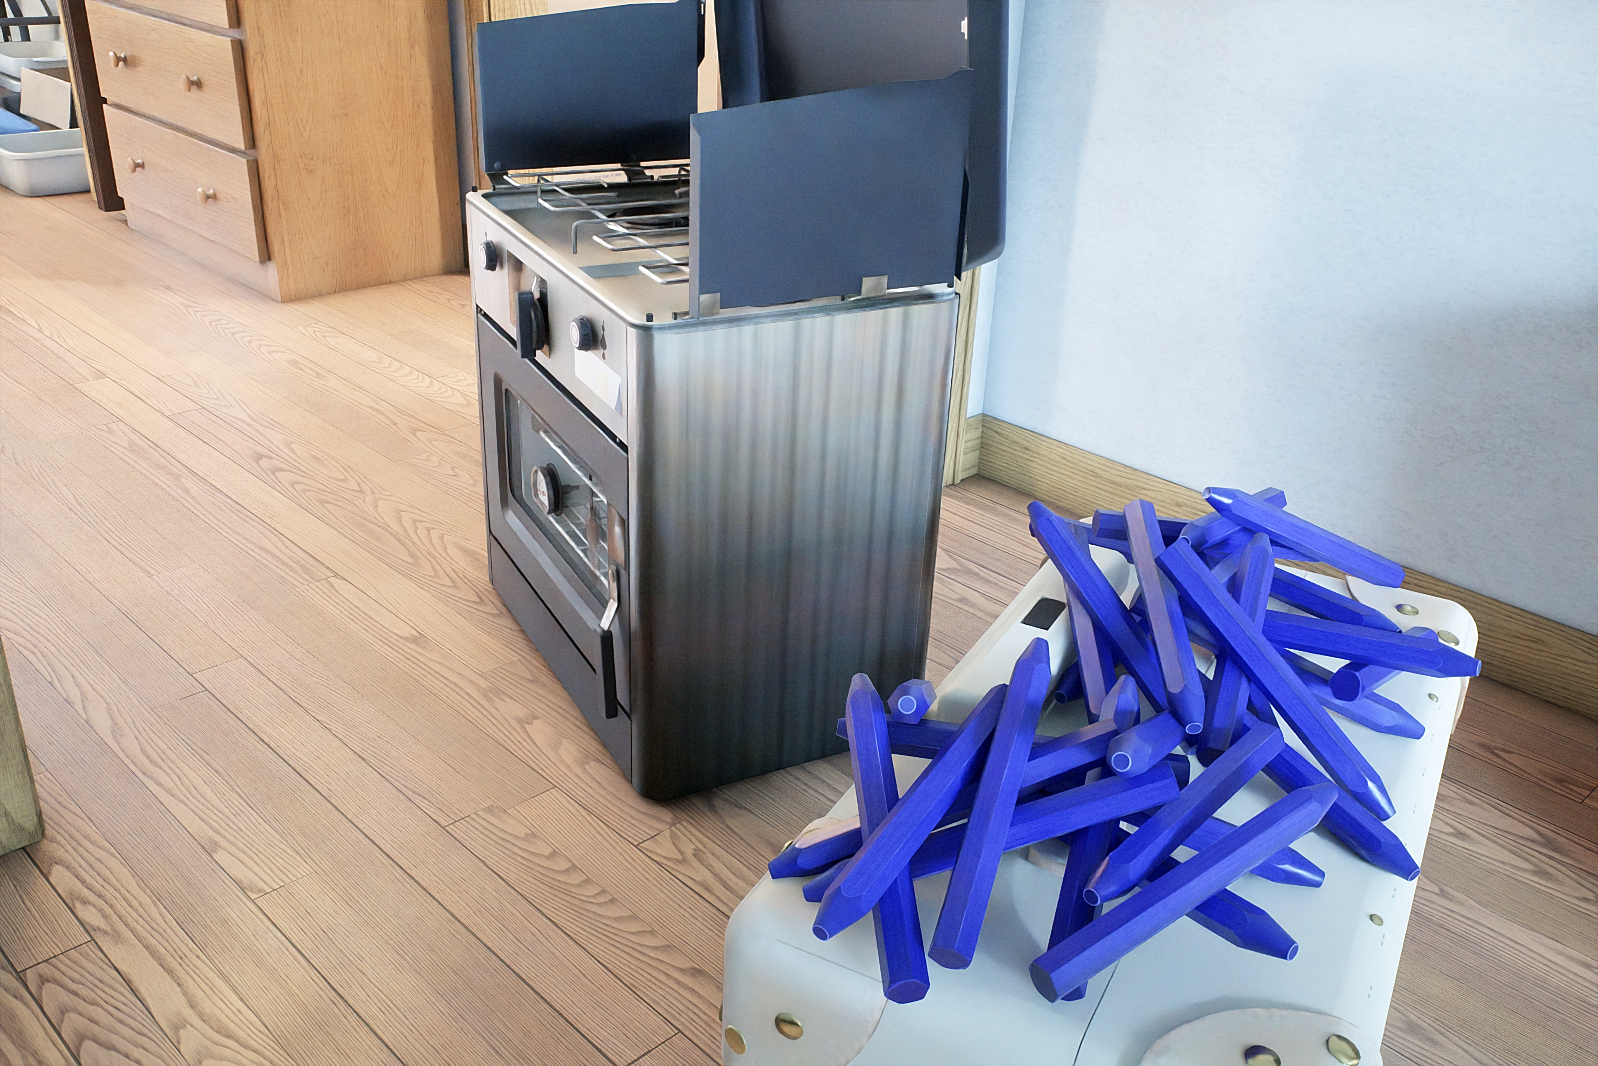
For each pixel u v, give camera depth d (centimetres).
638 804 136.0
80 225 312.8
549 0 284.9
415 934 118.9
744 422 122.2
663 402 117.9
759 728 137.1
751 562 128.6
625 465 123.5
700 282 113.3
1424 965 120.9
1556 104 143.7
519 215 153.6
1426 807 52.5
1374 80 155.6
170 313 261.6
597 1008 112.3
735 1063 46.5
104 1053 106.4
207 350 244.7
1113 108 179.2
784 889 45.6
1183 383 183.0
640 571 125.4
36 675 151.7
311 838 129.5
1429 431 162.0
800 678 137.0
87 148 327.5
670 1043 109.4
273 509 190.1
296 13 253.7
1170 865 44.5
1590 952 123.3
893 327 125.5
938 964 43.2
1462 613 64.9
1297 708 50.9
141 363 237.6
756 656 133.3
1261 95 165.1
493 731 145.9
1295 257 167.6
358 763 140.0
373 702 149.7
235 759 139.8
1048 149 187.7
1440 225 154.9
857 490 130.9
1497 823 139.3
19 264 284.6
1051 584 59.5
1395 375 163.0
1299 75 161.3
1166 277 180.5
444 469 204.2
